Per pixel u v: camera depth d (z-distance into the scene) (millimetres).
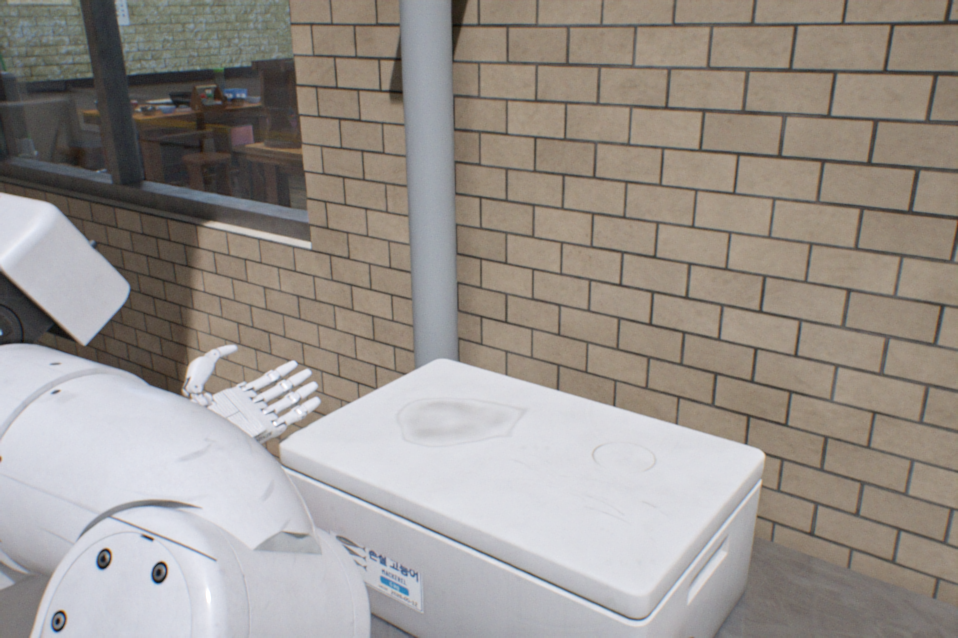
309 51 1453
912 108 937
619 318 1238
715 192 1096
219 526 330
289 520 350
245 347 1826
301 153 4410
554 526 869
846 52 960
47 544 356
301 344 1707
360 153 1452
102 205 1997
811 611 1032
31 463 363
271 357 1781
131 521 323
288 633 326
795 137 1018
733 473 963
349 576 375
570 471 970
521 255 1310
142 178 2045
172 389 2058
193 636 295
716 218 1105
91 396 383
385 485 947
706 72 1058
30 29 6248
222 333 1862
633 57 1109
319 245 1586
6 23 6114
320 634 344
